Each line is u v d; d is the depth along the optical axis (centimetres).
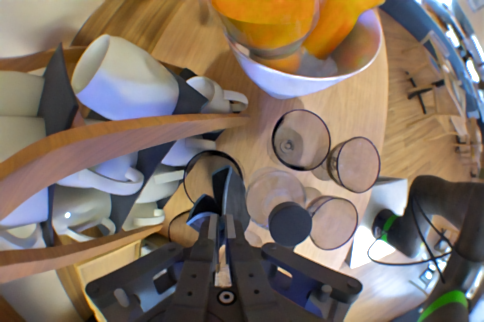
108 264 23.4
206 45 35.5
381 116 35.1
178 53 35.8
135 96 11.1
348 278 5.7
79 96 7.3
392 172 125.2
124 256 28.6
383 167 125.3
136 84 10.4
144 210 28.2
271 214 14.4
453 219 12.1
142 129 9.1
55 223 8.5
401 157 124.0
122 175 16.0
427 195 26.7
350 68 20.9
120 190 13.1
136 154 17.4
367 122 35.4
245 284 5.3
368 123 35.4
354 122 35.5
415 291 131.8
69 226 10.7
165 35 35.5
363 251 56.8
